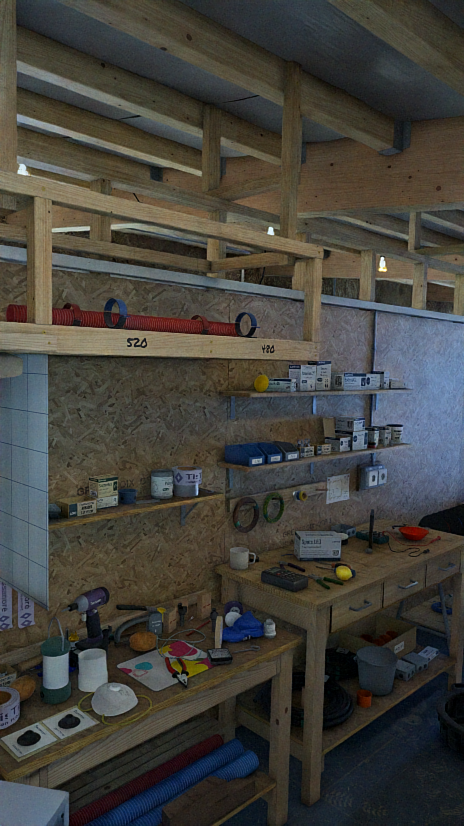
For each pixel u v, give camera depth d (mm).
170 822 1982
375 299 9726
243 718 2850
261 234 2008
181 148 3417
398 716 3156
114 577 2436
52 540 2233
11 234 1992
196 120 2715
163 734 2626
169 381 2552
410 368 3899
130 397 2422
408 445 3562
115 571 2437
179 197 2529
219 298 2711
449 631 3582
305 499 3122
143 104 2517
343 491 3488
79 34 2122
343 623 2563
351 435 3250
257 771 2402
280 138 3098
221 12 1888
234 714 2879
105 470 2368
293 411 3126
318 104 2363
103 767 2364
